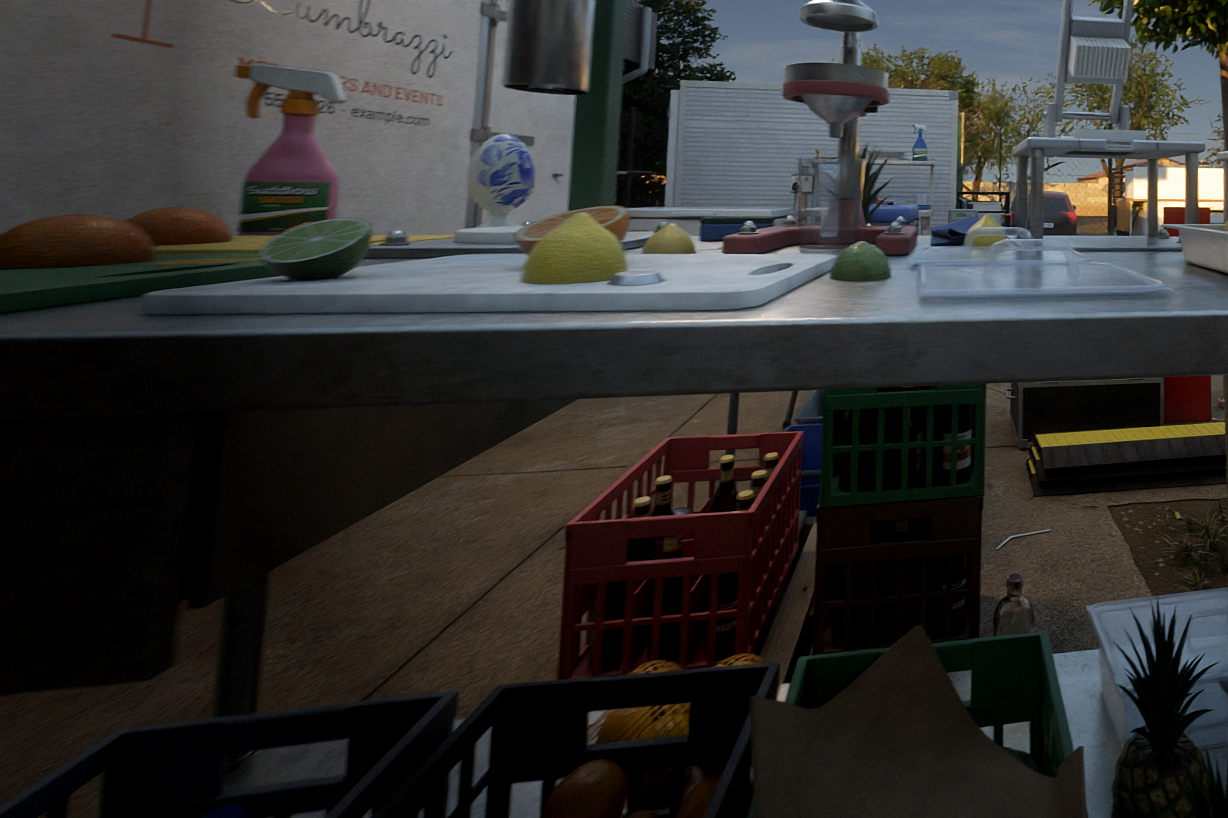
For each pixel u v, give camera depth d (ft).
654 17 23.285
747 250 2.288
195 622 4.753
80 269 1.480
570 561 3.613
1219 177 20.790
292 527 1.268
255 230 2.675
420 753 2.180
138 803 2.147
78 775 2.042
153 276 1.387
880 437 3.929
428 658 4.419
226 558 1.152
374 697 4.077
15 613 0.993
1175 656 2.310
